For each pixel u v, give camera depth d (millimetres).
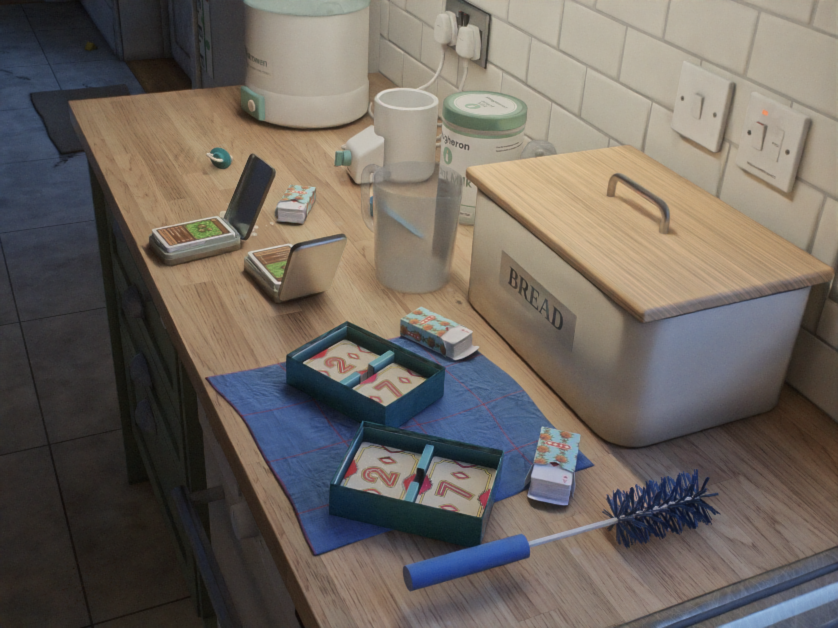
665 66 1246
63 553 2104
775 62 1080
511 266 1152
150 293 1332
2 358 2705
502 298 1187
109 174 1564
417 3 1849
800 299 1028
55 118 4222
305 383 1081
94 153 1633
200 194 1518
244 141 1711
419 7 1844
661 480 925
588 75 1398
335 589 852
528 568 884
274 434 1026
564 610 845
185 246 1325
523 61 1549
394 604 841
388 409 1016
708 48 1171
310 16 1657
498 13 1593
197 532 1185
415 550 896
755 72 1110
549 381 1120
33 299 2975
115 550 2119
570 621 835
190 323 1203
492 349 1188
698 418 1052
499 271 1182
